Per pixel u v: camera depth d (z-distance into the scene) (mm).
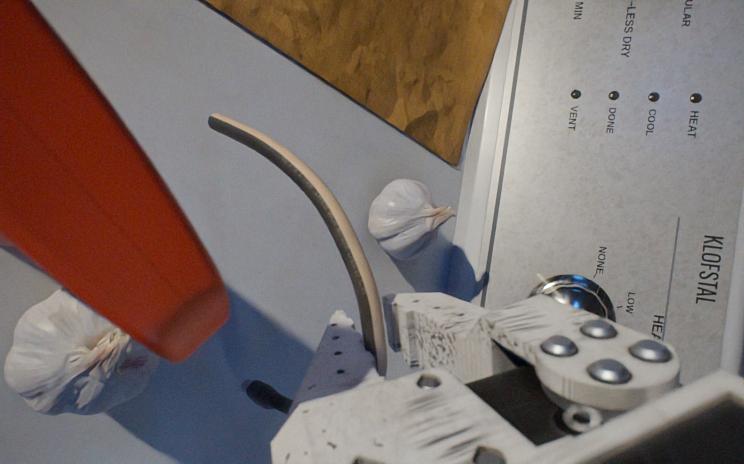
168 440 215
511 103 340
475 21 341
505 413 73
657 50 313
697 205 298
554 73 332
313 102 255
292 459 67
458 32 333
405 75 301
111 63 186
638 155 311
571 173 323
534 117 334
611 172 315
